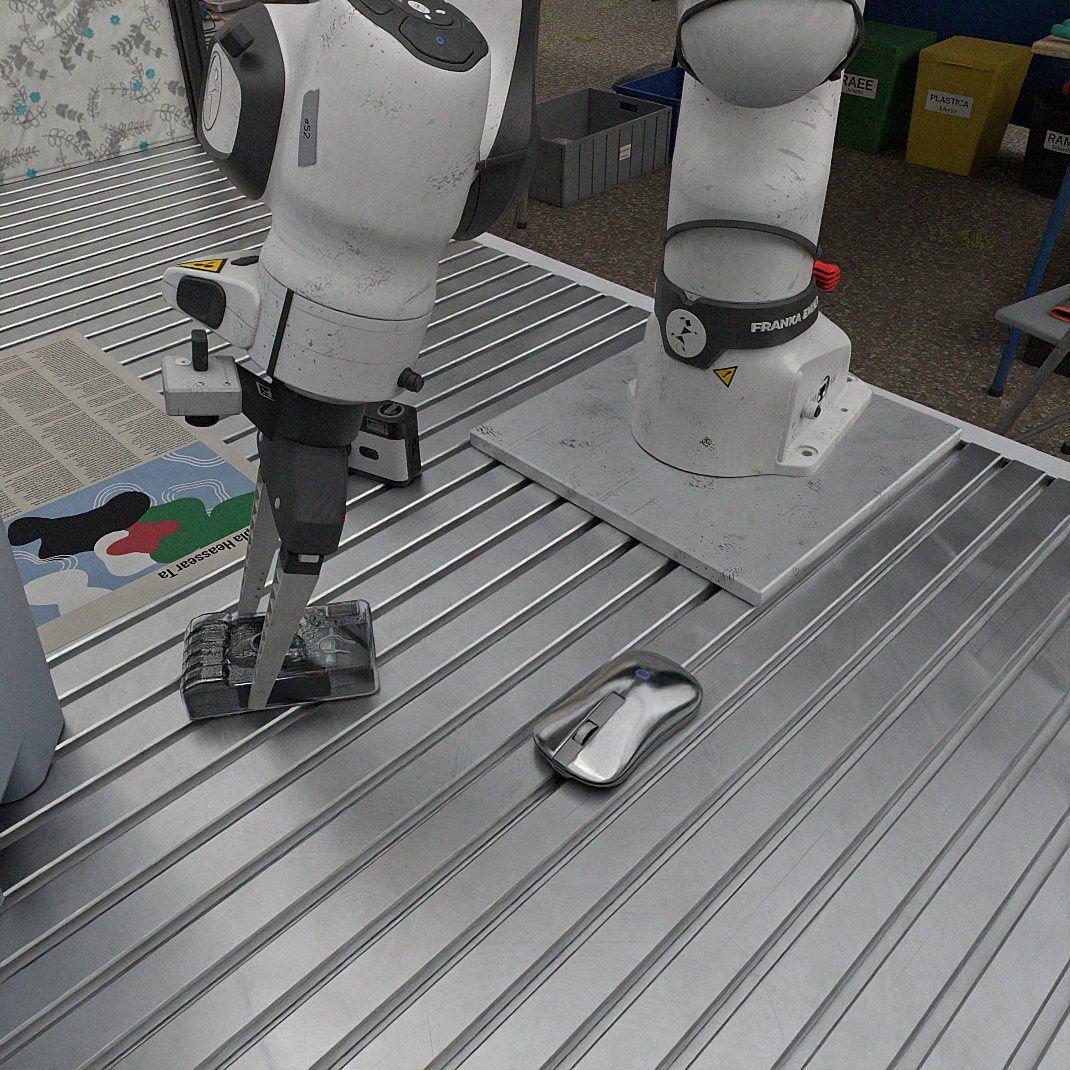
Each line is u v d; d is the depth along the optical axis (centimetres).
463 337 104.1
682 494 79.3
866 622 70.3
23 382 95.5
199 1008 49.0
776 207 69.7
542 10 609.5
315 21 45.0
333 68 43.6
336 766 60.4
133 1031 48.4
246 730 62.5
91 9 135.2
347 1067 46.9
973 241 336.8
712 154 70.8
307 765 61.3
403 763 61.8
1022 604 71.8
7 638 54.4
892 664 67.1
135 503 80.7
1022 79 380.8
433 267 50.1
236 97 48.6
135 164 143.2
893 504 83.0
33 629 58.1
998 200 366.0
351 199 45.3
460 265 116.8
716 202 70.3
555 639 68.9
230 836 56.6
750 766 61.8
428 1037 47.9
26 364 98.2
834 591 72.8
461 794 58.8
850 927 52.4
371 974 50.3
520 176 57.3
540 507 80.7
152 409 91.9
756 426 79.2
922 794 59.0
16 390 94.4
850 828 57.1
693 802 58.4
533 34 56.2
